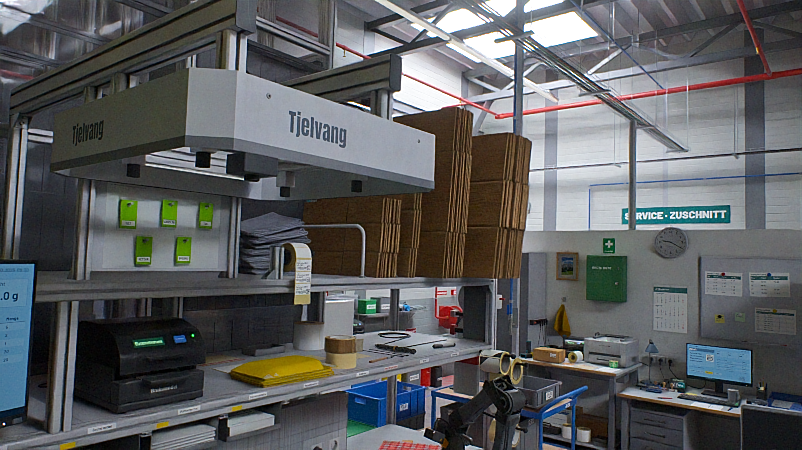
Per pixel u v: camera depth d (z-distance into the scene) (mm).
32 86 1550
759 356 4890
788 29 7110
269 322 2508
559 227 8841
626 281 5620
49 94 1436
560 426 5460
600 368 5101
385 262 1999
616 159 8354
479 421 3820
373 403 4248
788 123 7044
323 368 1777
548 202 8981
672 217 7812
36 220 2236
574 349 5535
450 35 6328
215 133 842
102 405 1334
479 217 2339
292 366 1690
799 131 6967
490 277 2241
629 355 5229
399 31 8061
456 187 2179
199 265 1525
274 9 3036
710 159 7567
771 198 7105
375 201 2019
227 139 842
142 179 1358
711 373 4920
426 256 2166
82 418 1259
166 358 1362
